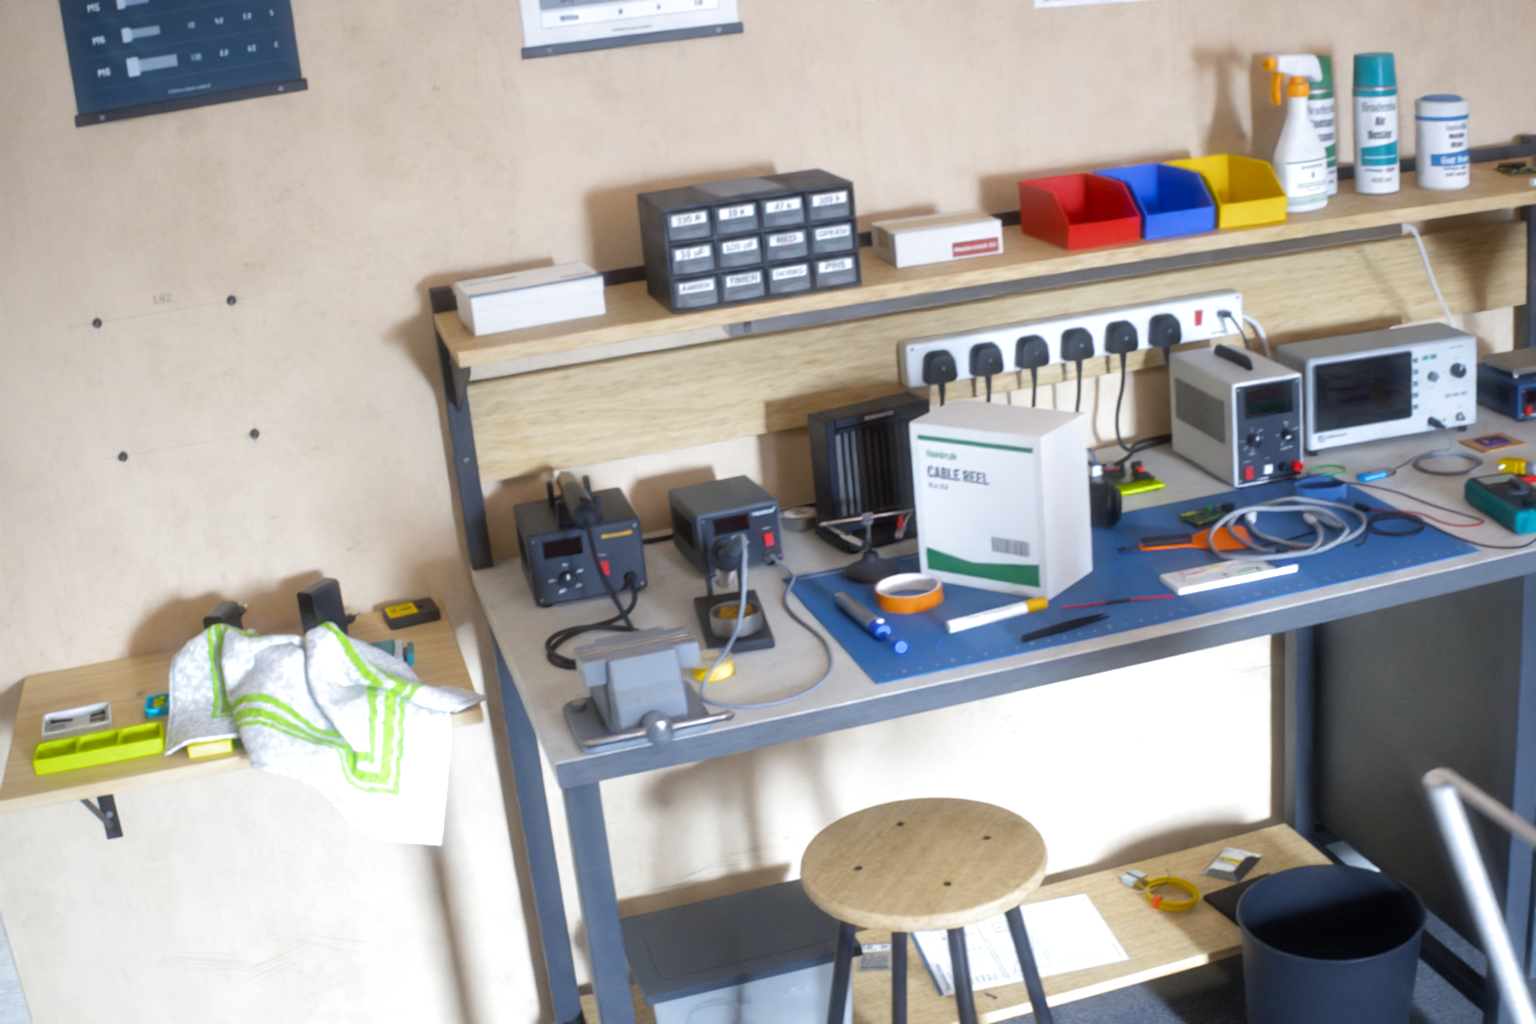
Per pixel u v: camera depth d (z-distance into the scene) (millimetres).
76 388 2486
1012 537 2353
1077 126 2787
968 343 2749
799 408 2745
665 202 2390
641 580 2509
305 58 2454
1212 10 2796
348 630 2628
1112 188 2605
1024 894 2252
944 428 2367
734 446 2776
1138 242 2552
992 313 2788
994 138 2756
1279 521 2534
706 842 2943
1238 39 2821
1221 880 3031
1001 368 2745
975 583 2412
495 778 2815
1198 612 2266
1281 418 2650
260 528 2611
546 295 2398
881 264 2564
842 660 2242
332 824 2762
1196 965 2832
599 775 2065
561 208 2608
